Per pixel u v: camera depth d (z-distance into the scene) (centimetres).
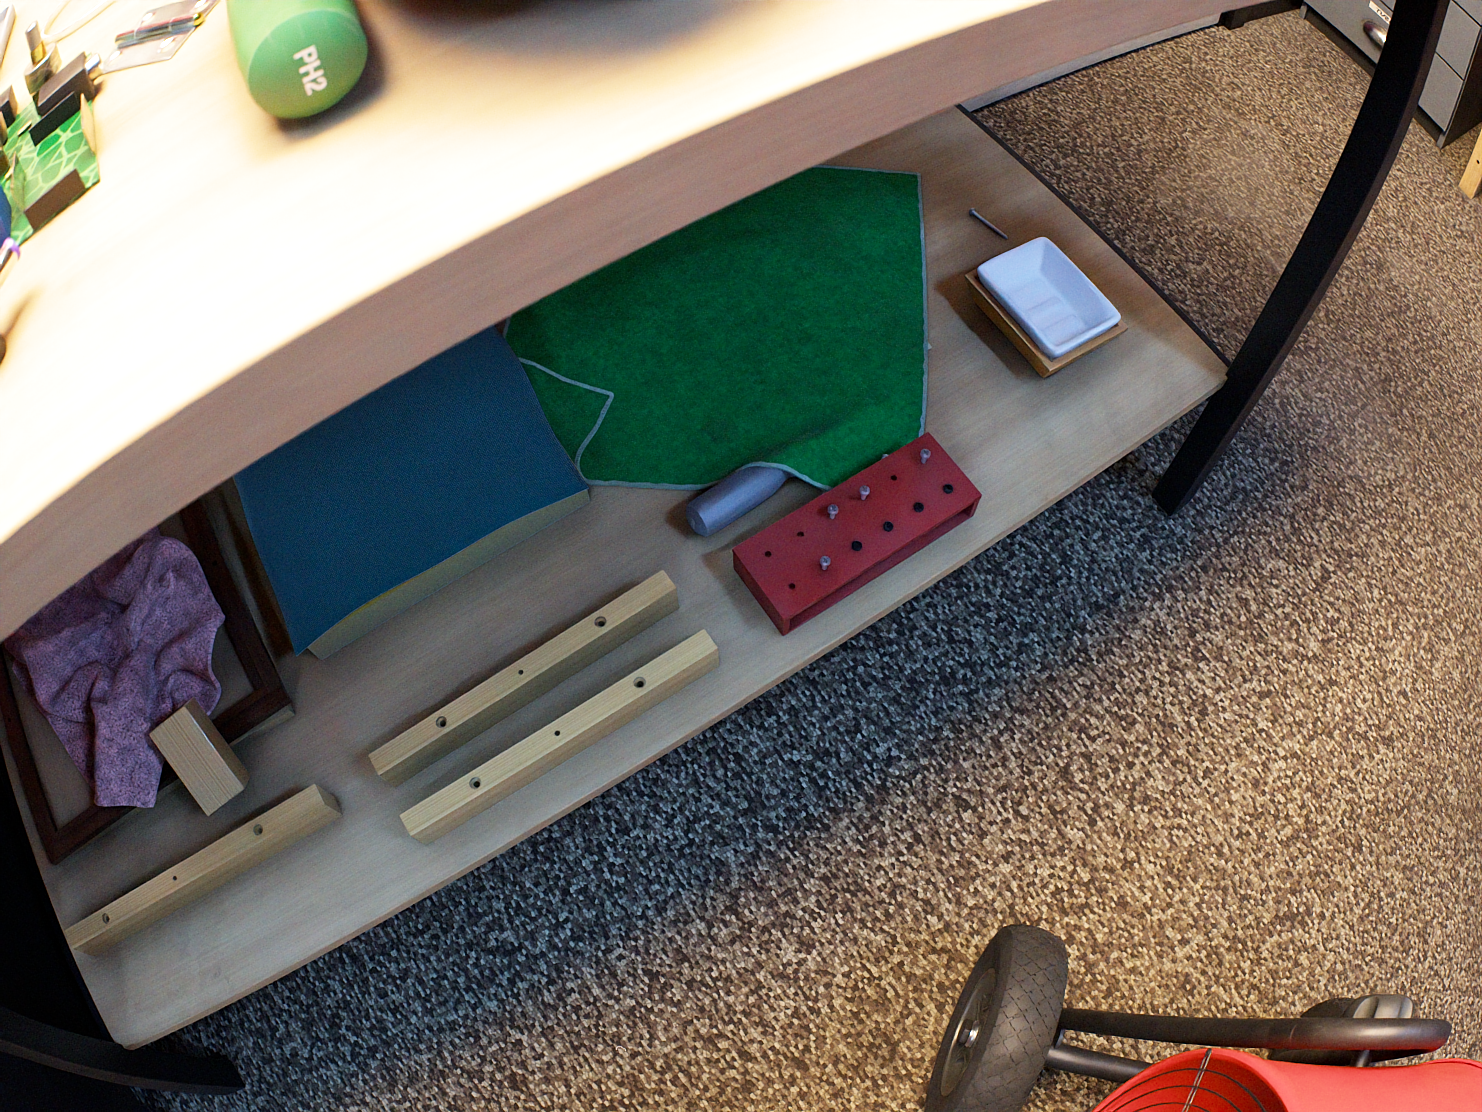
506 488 83.9
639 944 94.8
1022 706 104.1
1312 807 97.7
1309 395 120.0
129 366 19.1
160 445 19.1
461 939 95.0
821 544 81.8
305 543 82.2
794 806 100.4
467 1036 90.7
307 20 19.3
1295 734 101.3
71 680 76.5
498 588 84.7
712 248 99.2
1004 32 24.0
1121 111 142.5
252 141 21.9
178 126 22.6
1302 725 101.7
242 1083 86.5
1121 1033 67.8
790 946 94.5
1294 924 92.3
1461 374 122.0
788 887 97.0
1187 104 144.1
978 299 94.2
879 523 82.5
